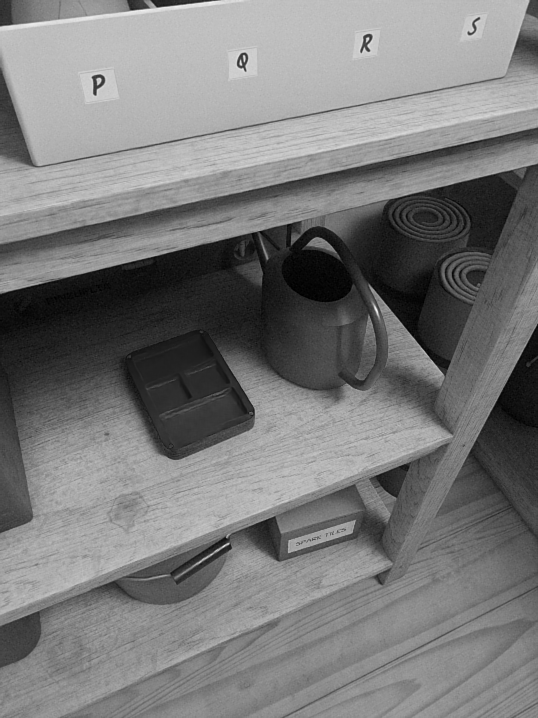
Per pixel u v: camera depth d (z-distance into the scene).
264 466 0.594
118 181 0.259
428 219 0.878
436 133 0.306
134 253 0.294
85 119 0.259
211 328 0.728
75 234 0.272
